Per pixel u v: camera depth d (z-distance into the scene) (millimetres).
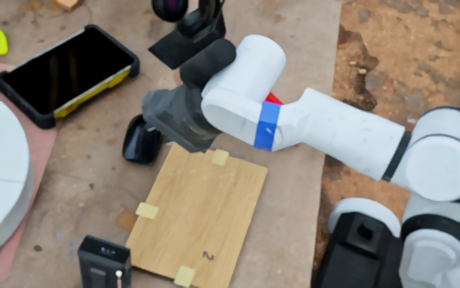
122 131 1164
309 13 1411
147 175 1112
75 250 1013
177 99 932
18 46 1265
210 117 850
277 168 1149
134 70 1219
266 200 1105
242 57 852
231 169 1124
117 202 1073
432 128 772
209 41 1307
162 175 1102
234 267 1011
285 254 1046
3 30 1287
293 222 1084
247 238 1057
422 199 1314
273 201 1105
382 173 803
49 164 1106
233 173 1119
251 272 1021
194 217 1058
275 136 813
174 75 1259
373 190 2137
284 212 1094
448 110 823
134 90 1226
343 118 811
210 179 1107
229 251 1027
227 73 842
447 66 2534
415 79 2473
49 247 1012
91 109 1188
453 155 735
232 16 1380
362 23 2639
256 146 844
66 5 1328
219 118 842
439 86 2463
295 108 814
